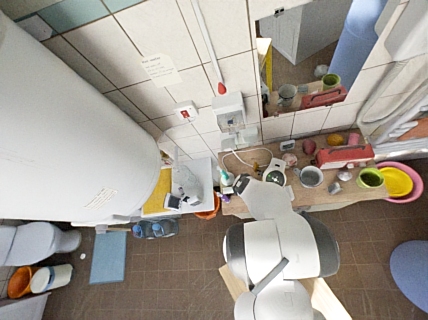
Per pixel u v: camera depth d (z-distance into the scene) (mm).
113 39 510
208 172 1233
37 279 1838
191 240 1867
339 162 909
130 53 550
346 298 1405
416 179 1468
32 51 361
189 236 1887
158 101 748
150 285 1817
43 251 1762
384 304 1345
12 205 390
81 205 501
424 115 975
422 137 1028
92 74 609
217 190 1981
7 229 1920
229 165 1163
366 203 1581
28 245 1830
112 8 444
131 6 443
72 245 2136
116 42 518
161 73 622
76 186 451
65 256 2192
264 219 424
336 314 760
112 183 532
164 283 1789
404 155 1511
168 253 1882
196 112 779
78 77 469
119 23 475
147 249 1955
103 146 480
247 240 363
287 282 349
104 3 435
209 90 711
